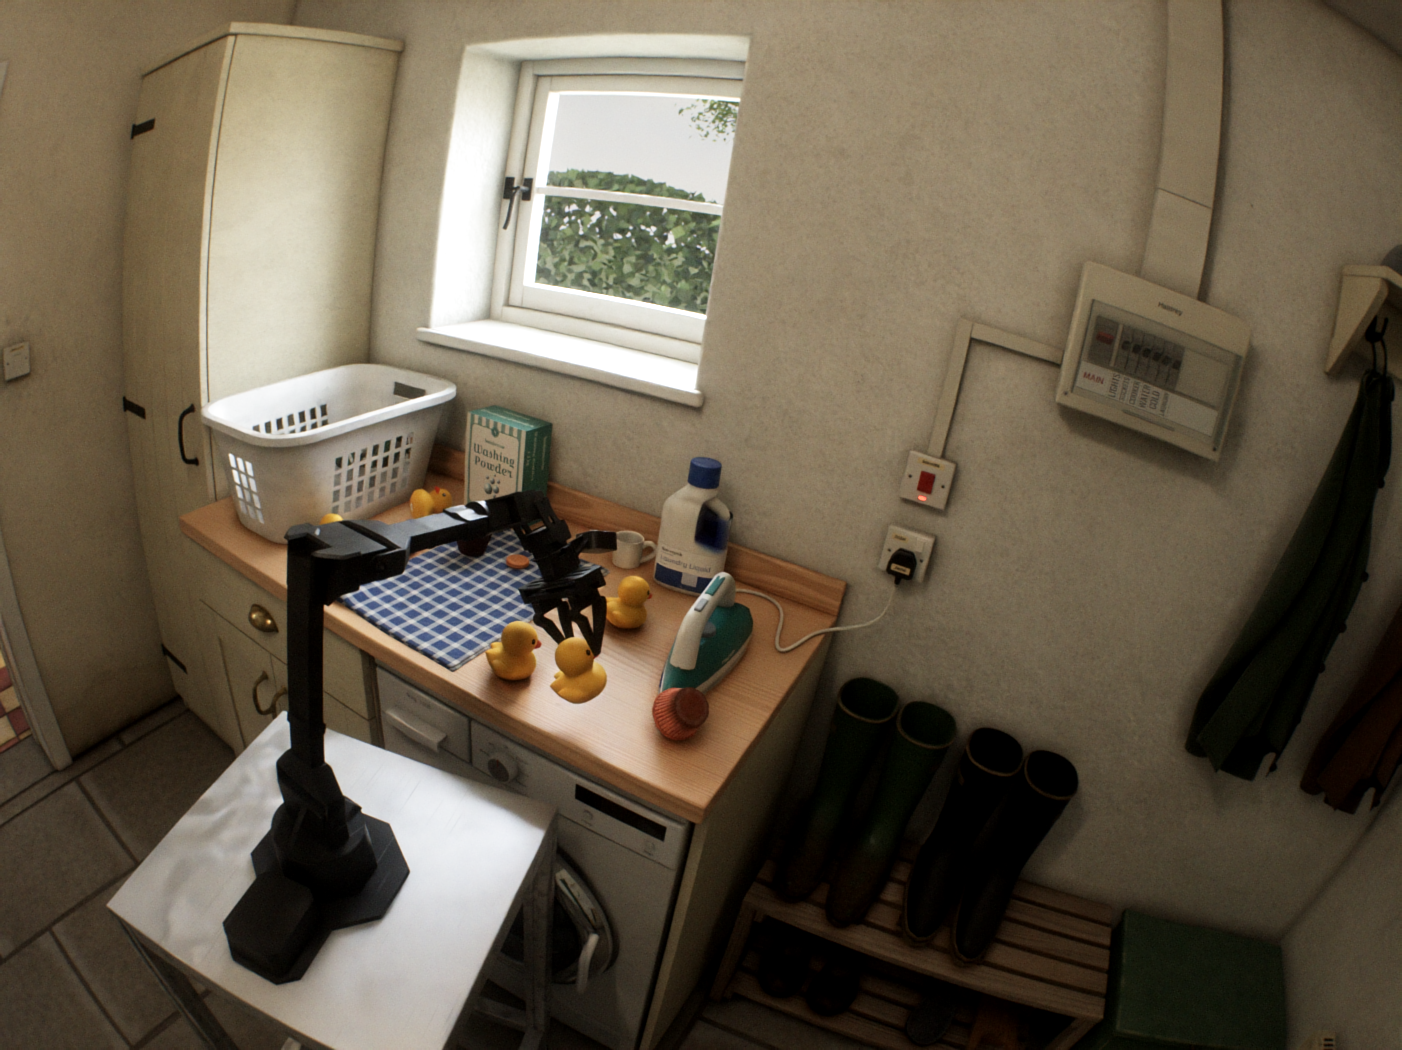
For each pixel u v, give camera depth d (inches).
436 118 57.59
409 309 66.01
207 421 48.80
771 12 42.72
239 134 45.88
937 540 51.27
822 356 50.67
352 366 65.56
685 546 54.22
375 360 70.20
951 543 50.86
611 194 63.57
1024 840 48.85
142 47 45.51
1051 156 38.64
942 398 47.20
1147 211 36.89
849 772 54.73
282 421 59.42
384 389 66.92
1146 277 37.00
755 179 48.16
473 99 58.08
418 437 60.54
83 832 56.86
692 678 43.29
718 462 53.37
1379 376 28.81
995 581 50.20
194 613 66.61
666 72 55.90
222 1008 46.31
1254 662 37.81
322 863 28.77
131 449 64.11
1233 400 35.55
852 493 53.07
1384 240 27.43
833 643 57.76
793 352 51.51
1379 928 29.13
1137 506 43.68
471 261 67.20
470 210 64.22
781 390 52.89
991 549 49.62
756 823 55.26
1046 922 51.61
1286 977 40.20
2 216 39.82
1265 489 38.56
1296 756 41.58
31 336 49.15
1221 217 34.35
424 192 60.85
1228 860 46.58
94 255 53.13
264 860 30.71
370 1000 25.81
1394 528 33.27
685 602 54.81
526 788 43.46
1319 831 41.38
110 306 57.60
